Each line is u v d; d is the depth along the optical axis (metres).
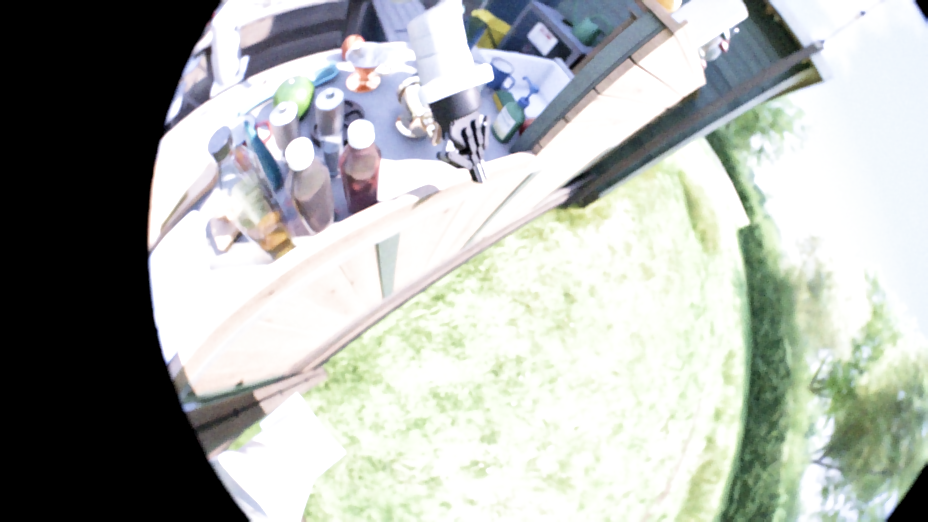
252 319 0.135
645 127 1.825
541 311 1.949
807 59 0.827
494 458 1.210
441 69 0.217
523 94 1.155
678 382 2.900
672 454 2.291
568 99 0.480
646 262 3.284
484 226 1.076
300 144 0.148
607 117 0.635
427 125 0.408
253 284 0.126
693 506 2.083
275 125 0.126
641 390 2.395
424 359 1.215
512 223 1.617
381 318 0.991
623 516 1.465
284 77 0.204
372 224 0.307
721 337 4.685
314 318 0.386
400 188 0.405
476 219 0.851
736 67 1.286
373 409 0.883
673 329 3.256
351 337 0.803
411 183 0.424
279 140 0.147
